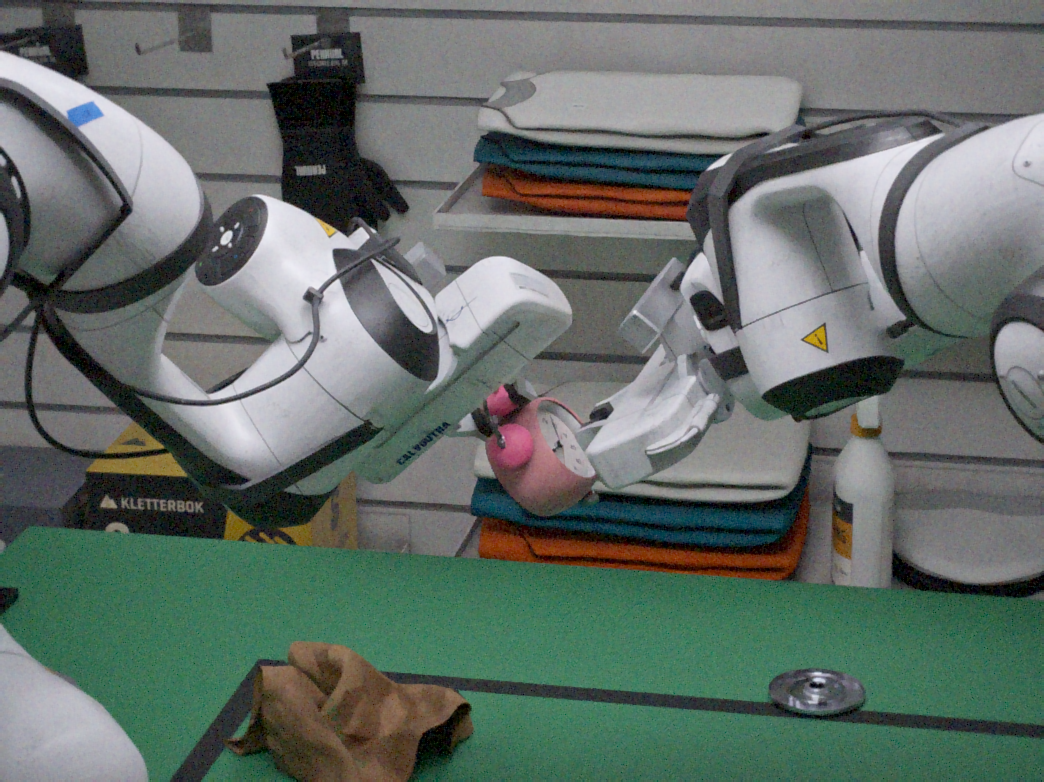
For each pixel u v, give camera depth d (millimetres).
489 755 2252
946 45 2817
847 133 1533
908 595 2575
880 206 1472
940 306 1438
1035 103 2818
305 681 2228
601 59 2902
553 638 2487
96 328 1499
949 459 2982
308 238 1660
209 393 1689
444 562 2673
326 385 1616
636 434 1761
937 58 2824
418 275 1842
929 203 1413
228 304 1663
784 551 2739
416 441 1852
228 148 3030
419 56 2945
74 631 2518
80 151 1411
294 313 1629
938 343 1708
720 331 1768
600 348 3015
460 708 2243
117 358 1521
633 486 2725
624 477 1777
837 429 2988
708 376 1826
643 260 2969
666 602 2566
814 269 1644
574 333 3016
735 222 1652
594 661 2435
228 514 2923
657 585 2608
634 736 2283
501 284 1787
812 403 1658
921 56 2827
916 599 2565
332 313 1619
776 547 2752
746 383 1769
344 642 2485
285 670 2203
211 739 2288
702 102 2701
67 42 2940
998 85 2820
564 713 2329
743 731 2290
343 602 2577
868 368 1649
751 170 1630
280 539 2922
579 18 2902
